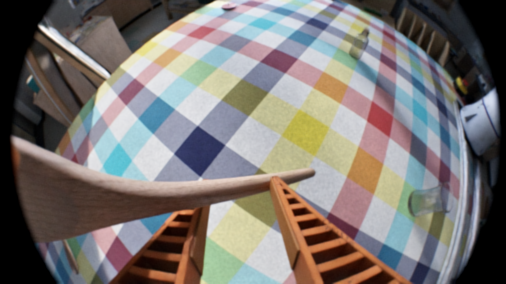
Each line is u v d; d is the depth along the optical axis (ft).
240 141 0.962
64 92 1.397
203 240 0.234
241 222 0.782
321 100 1.084
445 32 2.374
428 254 0.581
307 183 0.861
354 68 1.243
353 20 1.697
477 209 0.538
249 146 0.949
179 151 0.936
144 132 0.989
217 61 1.244
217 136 0.975
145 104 1.086
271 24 1.499
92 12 4.684
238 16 1.588
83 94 2.633
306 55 1.281
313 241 0.209
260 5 1.734
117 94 1.149
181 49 1.342
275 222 0.781
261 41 1.356
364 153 0.926
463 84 1.140
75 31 2.592
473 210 0.591
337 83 1.156
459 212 0.628
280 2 1.797
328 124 1.008
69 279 0.433
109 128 1.007
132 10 7.012
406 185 0.823
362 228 0.741
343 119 1.024
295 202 0.289
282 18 1.569
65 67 1.847
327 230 0.204
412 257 0.605
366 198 0.811
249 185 0.323
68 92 1.680
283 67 1.210
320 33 1.456
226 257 0.703
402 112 1.066
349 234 0.734
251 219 0.788
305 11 1.690
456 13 4.539
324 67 1.225
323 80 1.163
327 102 1.078
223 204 0.819
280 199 0.290
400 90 1.171
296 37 1.398
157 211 0.186
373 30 1.634
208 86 1.133
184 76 1.185
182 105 1.070
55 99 0.839
